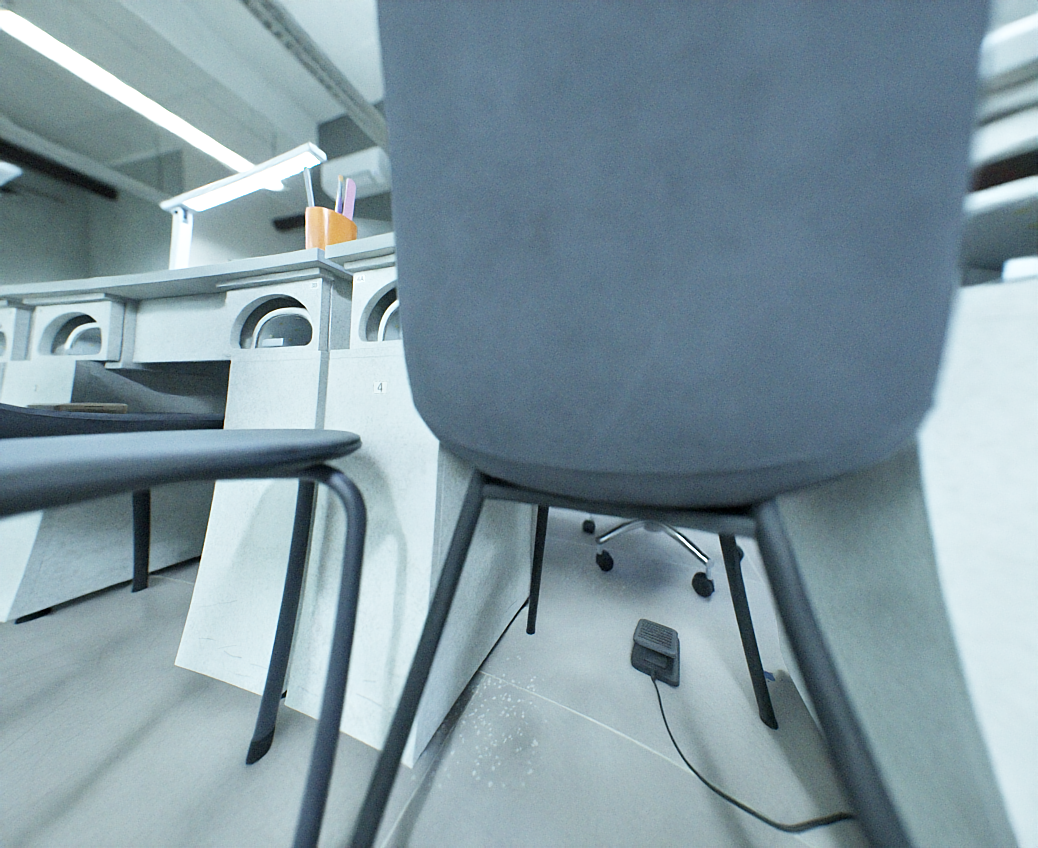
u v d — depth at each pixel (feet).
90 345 3.335
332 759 1.159
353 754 1.653
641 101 0.644
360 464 1.790
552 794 1.496
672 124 0.632
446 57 0.796
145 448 0.937
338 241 2.158
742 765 1.666
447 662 1.702
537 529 2.211
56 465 0.787
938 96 0.624
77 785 1.733
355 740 1.707
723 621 2.606
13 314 3.390
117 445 1.012
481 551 1.981
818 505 1.535
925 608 1.013
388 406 1.746
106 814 1.612
